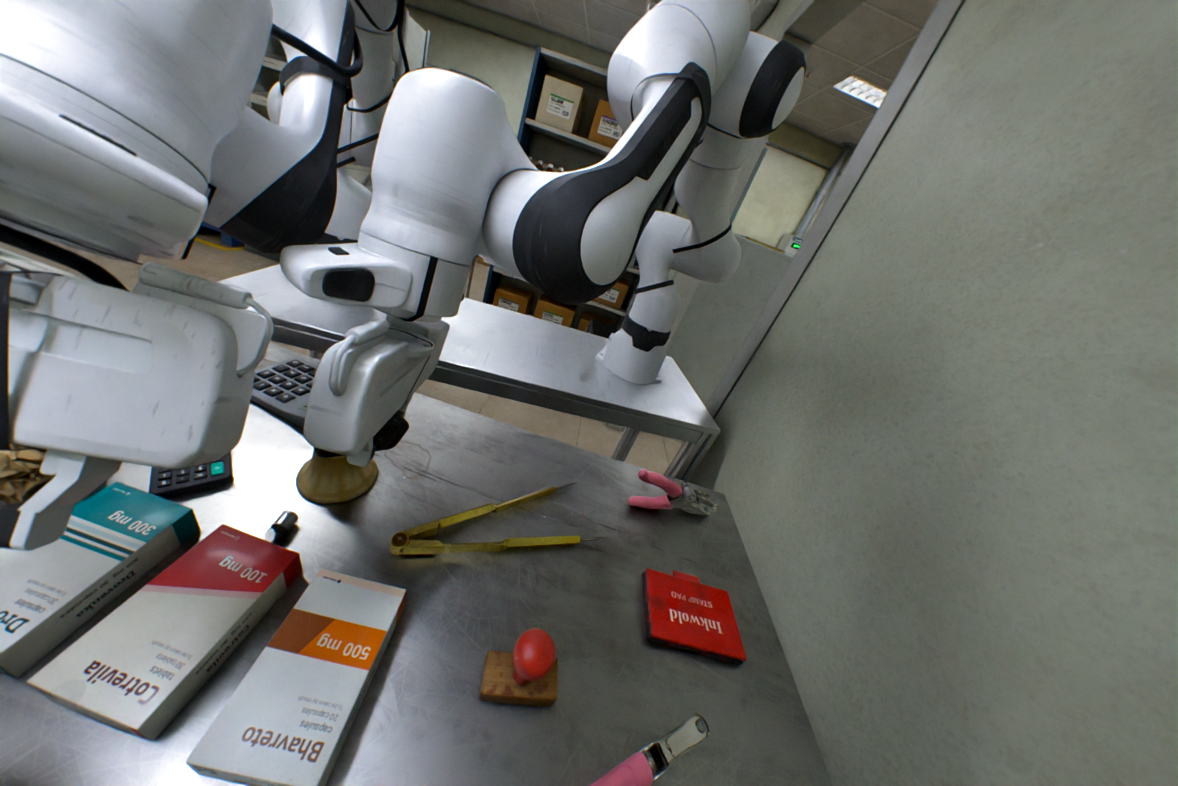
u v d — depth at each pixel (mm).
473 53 3973
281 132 247
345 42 284
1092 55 309
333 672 223
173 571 238
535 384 685
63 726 177
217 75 159
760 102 399
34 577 206
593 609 348
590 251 235
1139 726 182
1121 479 224
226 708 191
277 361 515
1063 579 236
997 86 400
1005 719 238
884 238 515
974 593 283
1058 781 203
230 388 157
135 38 131
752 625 385
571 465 530
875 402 445
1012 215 347
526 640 242
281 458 379
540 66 2122
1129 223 256
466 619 303
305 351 1889
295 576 283
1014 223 343
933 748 271
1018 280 325
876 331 479
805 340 627
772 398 668
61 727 177
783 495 554
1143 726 181
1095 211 280
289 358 530
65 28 118
